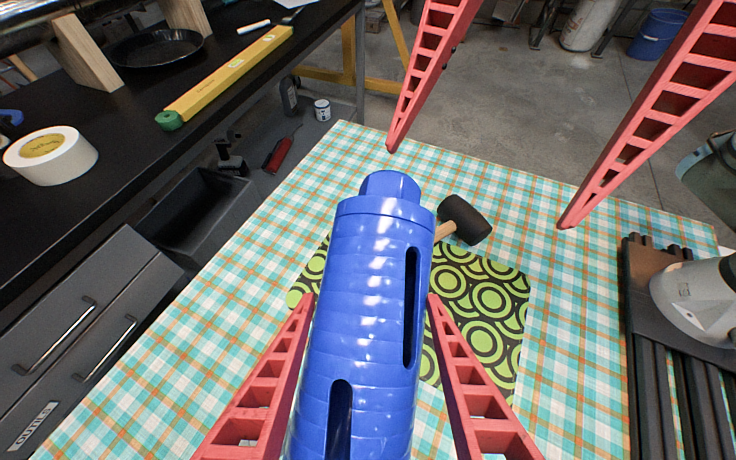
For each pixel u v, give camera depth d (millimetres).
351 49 1815
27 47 605
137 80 772
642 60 2415
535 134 1857
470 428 67
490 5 2951
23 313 477
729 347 376
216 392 397
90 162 560
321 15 1030
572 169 1656
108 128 641
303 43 910
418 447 356
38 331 498
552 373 401
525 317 444
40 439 559
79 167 543
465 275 489
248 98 803
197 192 1244
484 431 67
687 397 370
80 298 546
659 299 414
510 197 598
